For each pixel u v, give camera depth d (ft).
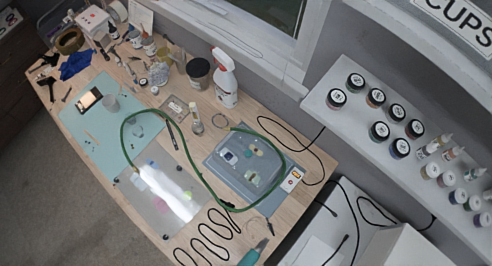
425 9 0.671
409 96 1.572
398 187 2.418
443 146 1.439
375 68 1.634
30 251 4.480
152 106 3.160
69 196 5.070
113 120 3.068
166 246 2.504
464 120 1.323
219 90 2.902
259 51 2.542
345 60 1.687
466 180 1.321
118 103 3.084
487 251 1.143
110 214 4.968
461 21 0.602
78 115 3.094
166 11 2.857
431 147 1.267
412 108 1.549
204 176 2.819
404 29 0.730
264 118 3.115
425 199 1.297
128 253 4.666
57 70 3.428
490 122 1.165
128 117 2.910
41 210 4.890
